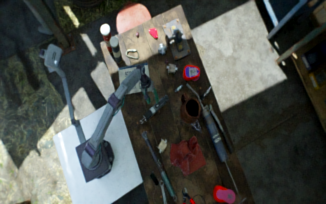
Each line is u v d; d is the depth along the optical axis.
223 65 2.580
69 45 2.447
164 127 1.540
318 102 2.374
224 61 2.590
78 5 2.530
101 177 1.590
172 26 1.641
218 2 2.717
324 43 2.397
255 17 2.720
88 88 2.415
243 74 2.580
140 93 1.568
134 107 1.548
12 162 2.235
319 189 2.419
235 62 2.598
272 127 2.498
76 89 2.403
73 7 2.568
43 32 2.367
